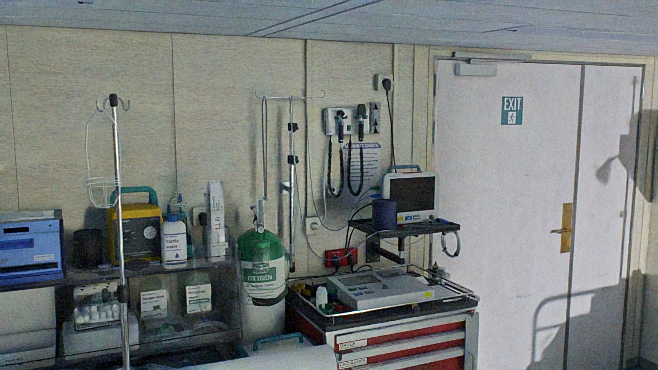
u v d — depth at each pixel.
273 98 2.718
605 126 3.616
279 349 2.364
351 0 1.697
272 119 2.729
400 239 2.764
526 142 3.375
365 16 2.007
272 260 2.546
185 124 2.569
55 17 2.054
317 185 2.866
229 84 2.626
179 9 1.866
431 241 3.184
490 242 3.361
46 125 2.346
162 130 2.532
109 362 2.403
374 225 2.612
